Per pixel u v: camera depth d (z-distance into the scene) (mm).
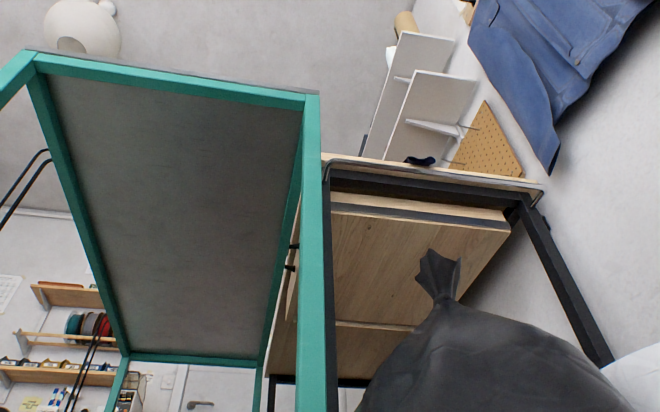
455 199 979
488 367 313
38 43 2344
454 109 1456
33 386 2446
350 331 1506
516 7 1081
